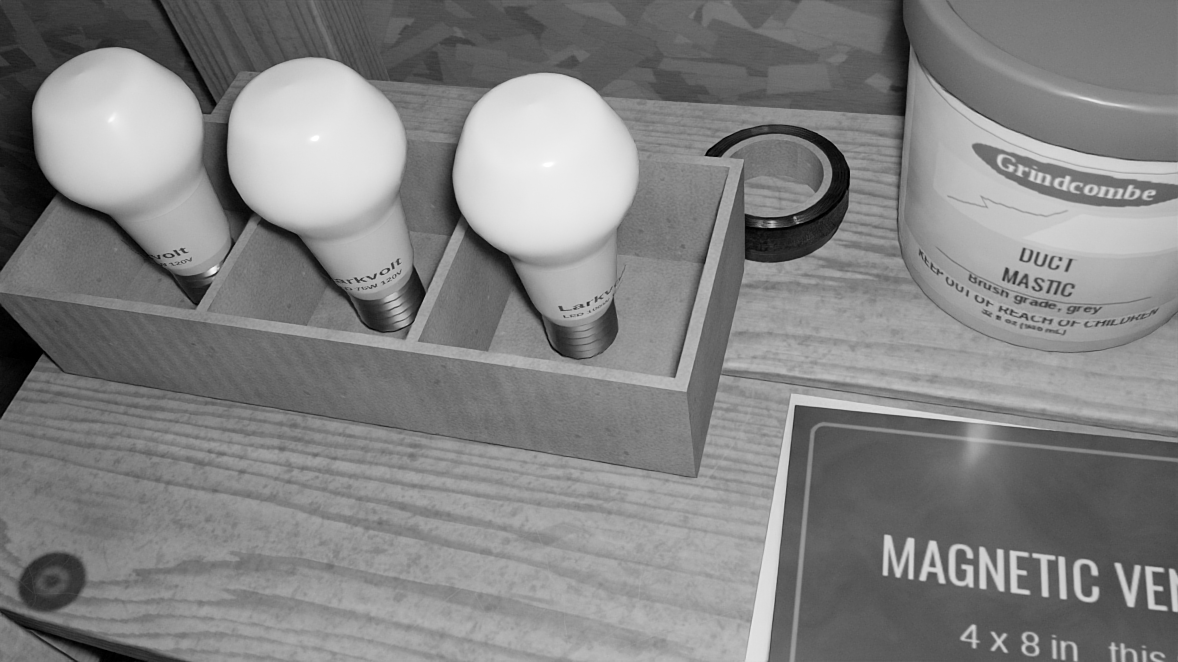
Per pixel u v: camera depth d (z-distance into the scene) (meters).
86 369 0.374
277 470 0.347
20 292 0.338
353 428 0.353
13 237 0.799
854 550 0.298
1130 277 0.292
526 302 0.371
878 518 0.303
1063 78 0.244
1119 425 0.318
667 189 0.342
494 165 0.263
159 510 0.344
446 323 0.320
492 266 0.353
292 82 0.288
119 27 0.564
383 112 0.296
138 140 0.306
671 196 0.345
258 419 0.361
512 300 0.373
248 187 0.291
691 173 0.333
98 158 0.303
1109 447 0.306
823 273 0.365
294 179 0.284
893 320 0.349
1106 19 0.258
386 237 0.323
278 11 0.455
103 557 0.336
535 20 0.484
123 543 0.338
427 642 0.303
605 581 0.306
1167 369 0.323
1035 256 0.295
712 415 0.336
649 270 0.372
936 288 0.341
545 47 0.496
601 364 0.350
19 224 0.779
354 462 0.345
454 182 0.282
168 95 0.314
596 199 0.268
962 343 0.340
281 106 0.283
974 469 0.308
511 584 0.310
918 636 0.281
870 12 0.434
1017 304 0.316
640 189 0.346
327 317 0.380
